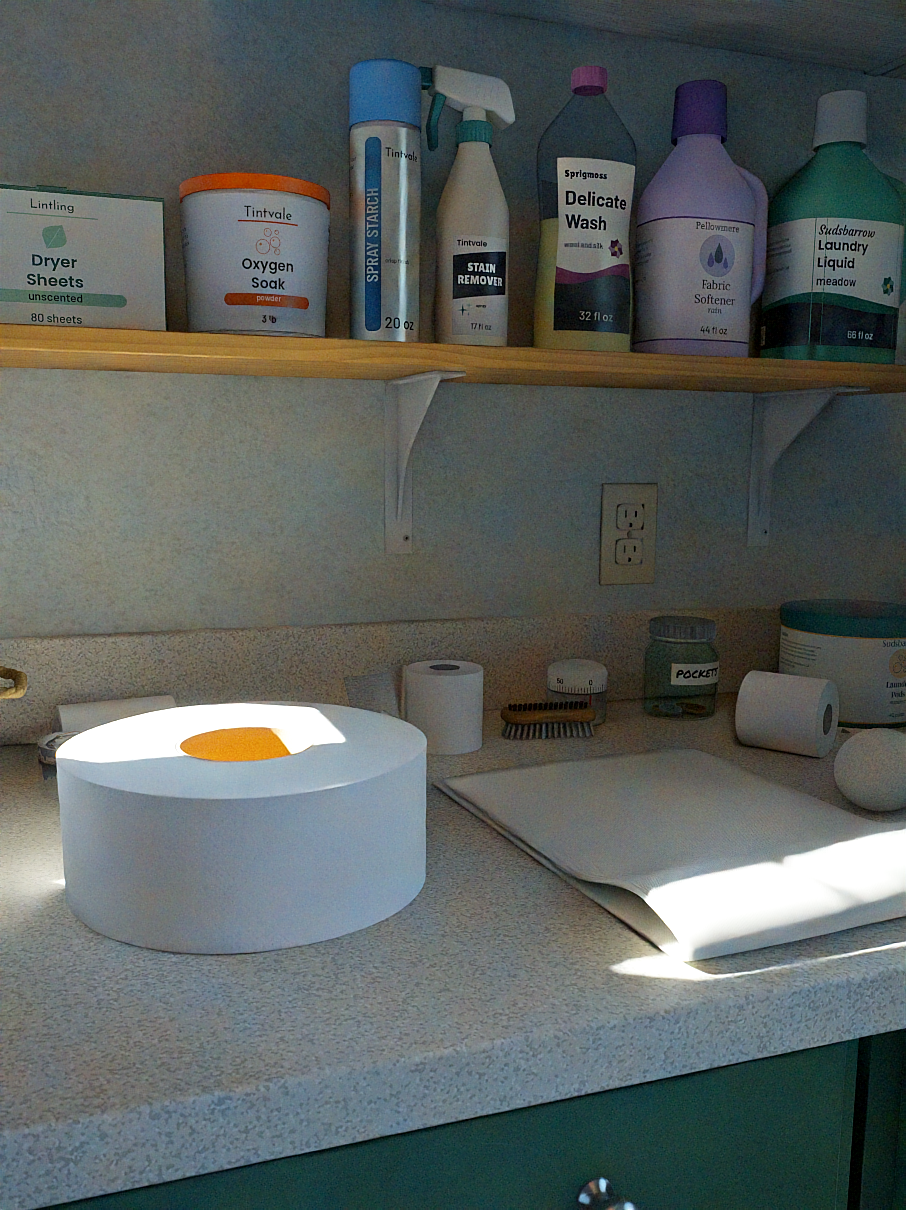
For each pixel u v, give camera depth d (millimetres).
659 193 1035
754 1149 619
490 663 1158
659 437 1211
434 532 1138
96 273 861
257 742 739
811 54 1172
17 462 993
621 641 1208
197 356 841
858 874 647
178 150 1002
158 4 979
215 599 1071
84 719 940
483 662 1155
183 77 995
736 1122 612
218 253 881
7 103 950
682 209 1026
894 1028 595
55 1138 447
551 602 1194
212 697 1063
